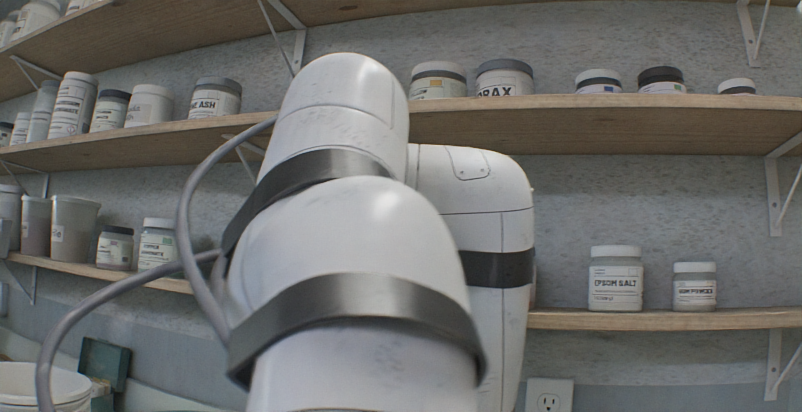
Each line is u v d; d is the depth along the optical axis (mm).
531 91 666
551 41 757
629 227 666
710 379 584
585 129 587
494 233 316
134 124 781
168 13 838
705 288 513
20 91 1220
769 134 521
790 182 596
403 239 150
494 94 654
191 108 762
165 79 1018
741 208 616
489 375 326
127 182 993
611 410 621
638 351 627
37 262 820
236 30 919
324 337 122
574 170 708
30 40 895
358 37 871
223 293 177
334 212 152
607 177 690
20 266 1097
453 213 316
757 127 504
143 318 905
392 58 840
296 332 123
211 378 828
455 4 803
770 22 643
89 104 904
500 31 788
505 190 318
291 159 214
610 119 542
